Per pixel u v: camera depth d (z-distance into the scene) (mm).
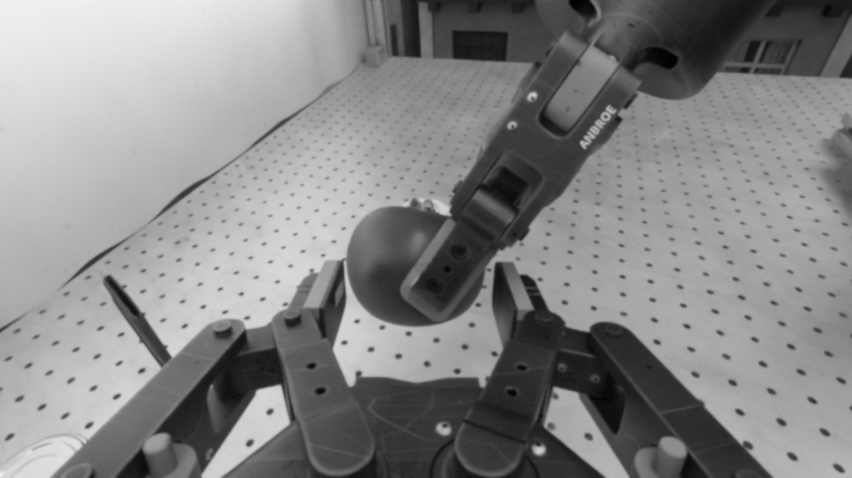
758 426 304
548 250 463
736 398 322
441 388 104
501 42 8043
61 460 247
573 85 116
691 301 398
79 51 439
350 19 947
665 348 359
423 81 905
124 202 505
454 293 166
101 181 477
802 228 472
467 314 398
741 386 329
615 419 120
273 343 126
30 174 419
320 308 137
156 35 516
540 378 99
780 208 502
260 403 337
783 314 381
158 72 530
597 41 139
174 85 551
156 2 508
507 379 99
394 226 181
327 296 143
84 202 468
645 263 440
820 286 405
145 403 98
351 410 87
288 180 607
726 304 393
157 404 97
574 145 120
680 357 351
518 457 77
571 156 121
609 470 286
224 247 494
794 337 361
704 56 142
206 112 602
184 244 502
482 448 79
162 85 538
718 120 693
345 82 923
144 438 89
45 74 410
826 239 456
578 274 432
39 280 431
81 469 80
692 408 98
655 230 481
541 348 110
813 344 355
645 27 136
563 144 120
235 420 122
